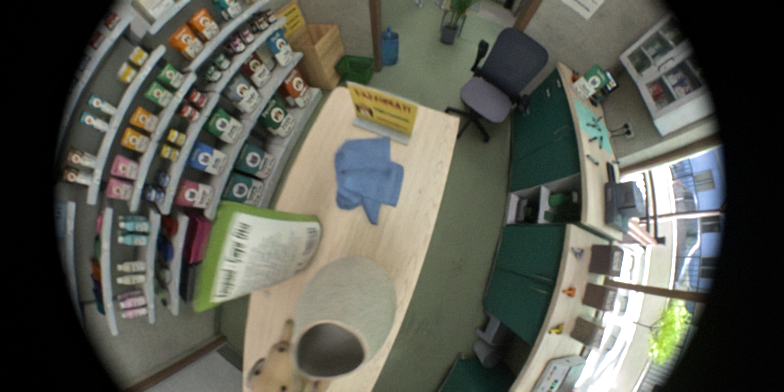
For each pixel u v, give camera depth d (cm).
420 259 41.8
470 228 140.5
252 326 36.1
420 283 130.8
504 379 74.4
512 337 108.7
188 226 78.5
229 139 85.6
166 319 49.9
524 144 127.8
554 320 51.5
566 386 30.2
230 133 83.9
